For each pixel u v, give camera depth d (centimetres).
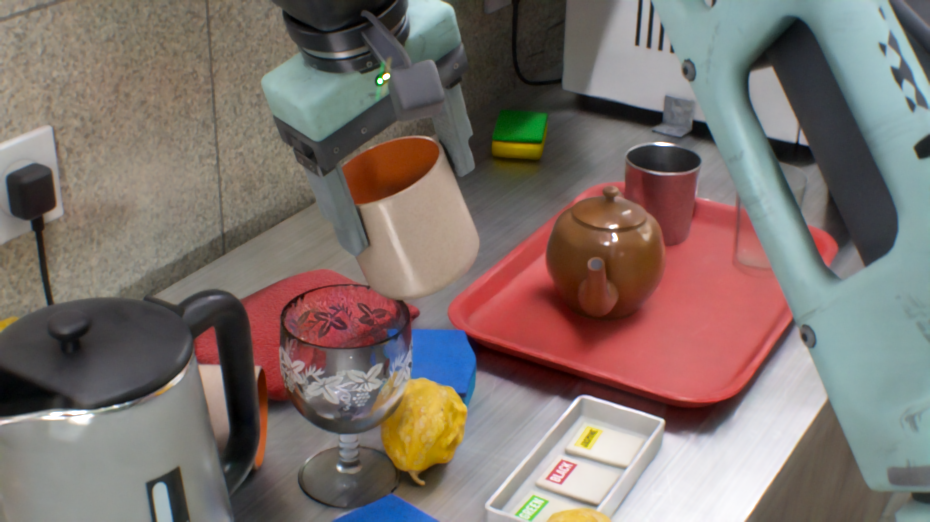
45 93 107.8
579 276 116.8
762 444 104.0
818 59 30.0
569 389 110.8
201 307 81.1
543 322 120.0
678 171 136.9
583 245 116.2
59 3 106.5
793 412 108.1
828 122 30.2
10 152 105.0
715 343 117.2
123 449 71.0
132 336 74.3
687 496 97.9
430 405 98.3
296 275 124.1
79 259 116.4
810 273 30.9
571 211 119.2
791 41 30.6
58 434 69.9
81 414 69.5
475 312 120.9
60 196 111.0
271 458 101.3
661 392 106.6
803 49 30.4
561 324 119.7
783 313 119.0
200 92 124.5
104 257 119.1
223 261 130.2
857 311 29.3
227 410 88.6
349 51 70.7
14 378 78.2
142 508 72.8
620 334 118.3
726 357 115.1
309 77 72.3
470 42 165.9
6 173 105.1
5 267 109.1
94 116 113.3
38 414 69.1
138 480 72.1
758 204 31.8
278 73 73.2
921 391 27.9
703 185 148.8
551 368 113.7
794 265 31.1
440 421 97.6
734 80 31.8
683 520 95.4
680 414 107.7
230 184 132.1
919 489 28.0
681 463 101.6
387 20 70.2
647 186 131.0
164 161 122.7
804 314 31.2
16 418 68.7
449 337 112.8
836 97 29.8
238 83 128.9
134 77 116.3
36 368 71.7
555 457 100.7
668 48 161.2
